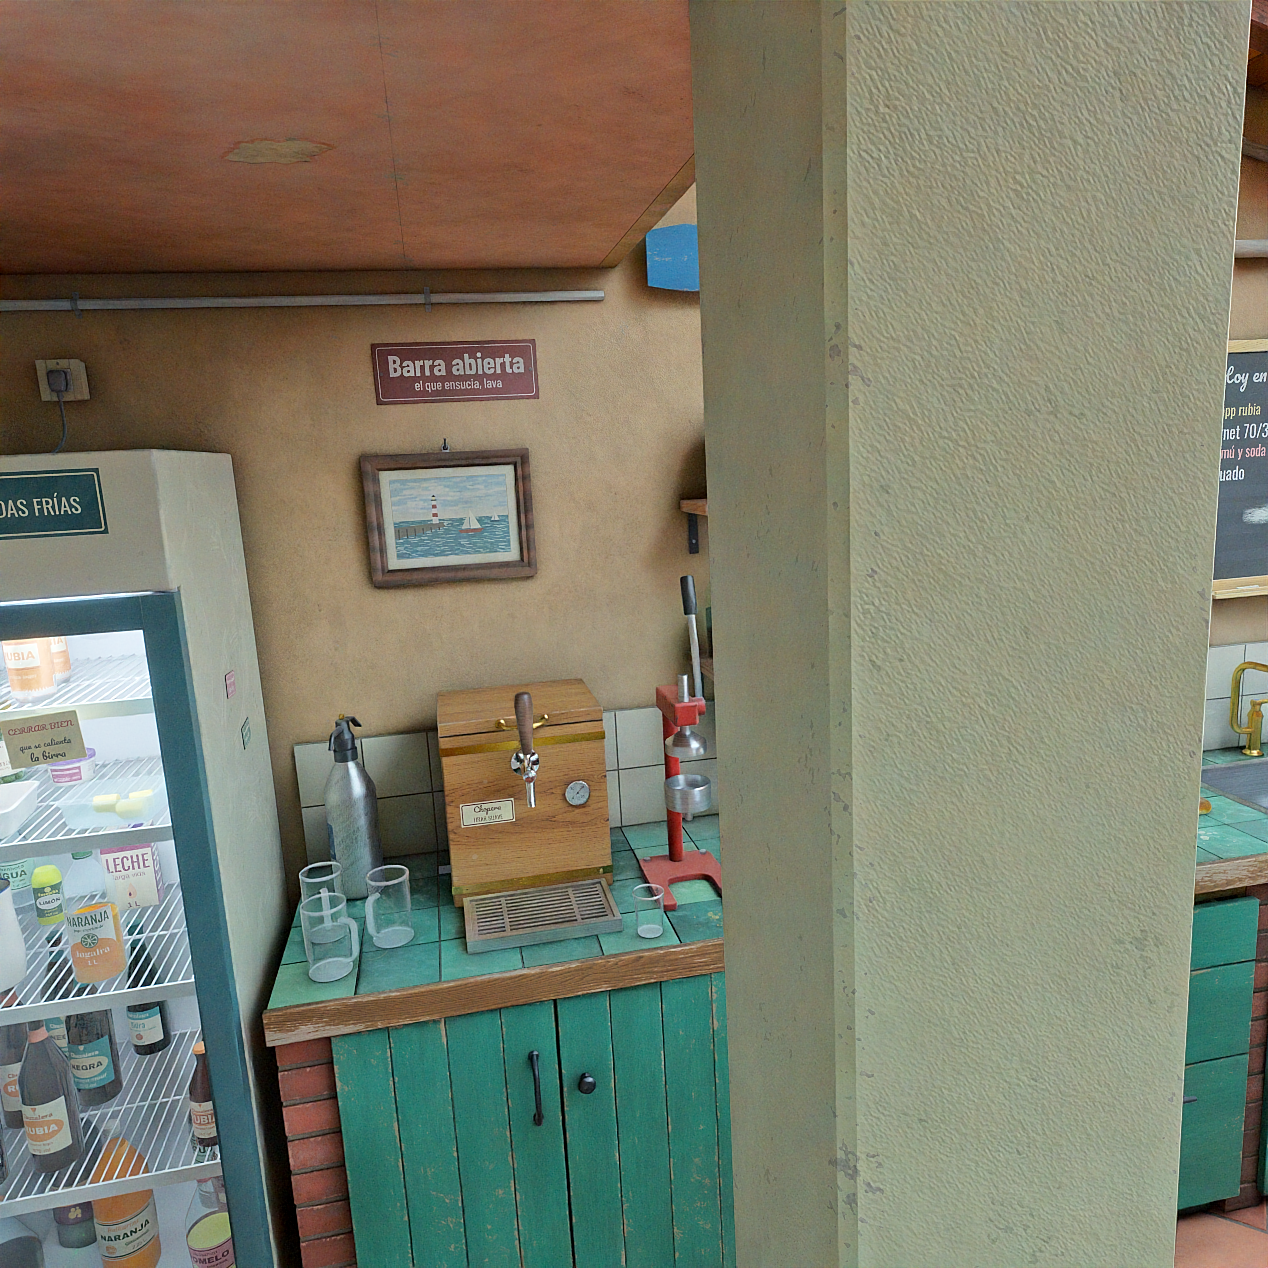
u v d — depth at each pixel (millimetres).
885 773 413
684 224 2107
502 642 2233
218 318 1991
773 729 484
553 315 2130
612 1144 1825
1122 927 454
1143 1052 469
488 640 2225
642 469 2231
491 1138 1769
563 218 1676
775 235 423
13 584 1441
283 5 865
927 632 406
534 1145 1790
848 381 379
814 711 428
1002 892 436
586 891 1973
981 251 382
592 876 2028
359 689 2182
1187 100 389
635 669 2312
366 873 2035
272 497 2073
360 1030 1665
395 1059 1703
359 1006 1657
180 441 2016
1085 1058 463
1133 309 400
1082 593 418
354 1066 1689
